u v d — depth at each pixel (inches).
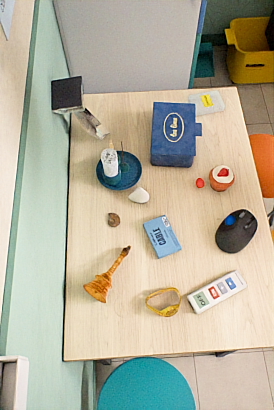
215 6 86.22
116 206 42.89
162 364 45.76
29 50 30.00
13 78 25.34
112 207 42.83
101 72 50.50
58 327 35.02
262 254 40.26
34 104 30.57
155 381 44.88
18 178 24.96
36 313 27.70
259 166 58.66
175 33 45.68
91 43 46.21
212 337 36.42
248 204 43.00
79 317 37.28
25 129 27.33
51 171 35.74
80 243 40.84
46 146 34.17
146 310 37.59
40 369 27.95
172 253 40.11
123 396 44.16
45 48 36.10
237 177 44.63
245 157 45.93
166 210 42.65
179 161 43.89
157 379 44.98
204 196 43.47
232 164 45.47
